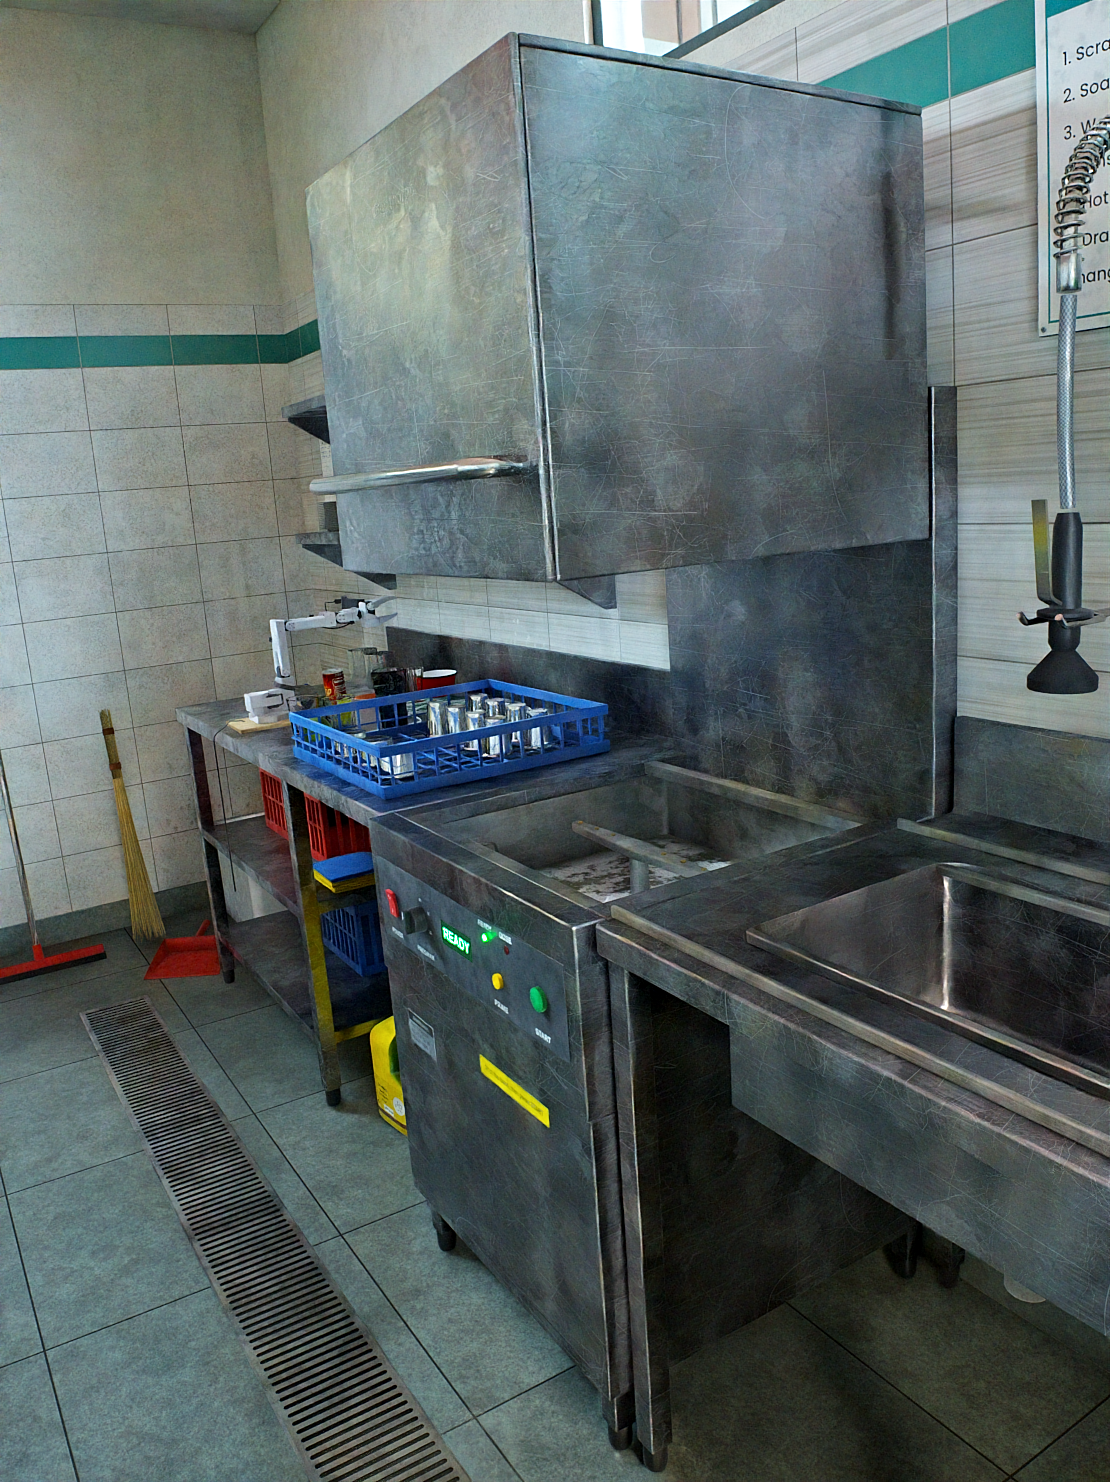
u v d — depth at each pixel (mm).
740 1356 1784
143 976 3479
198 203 3675
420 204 1396
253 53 3686
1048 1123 885
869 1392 1686
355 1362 1825
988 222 1519
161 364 3693
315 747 2319
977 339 1571
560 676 2665
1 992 3421
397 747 2035
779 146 1374
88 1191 2356
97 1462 1643
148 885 3762
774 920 1364
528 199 1207
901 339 1535
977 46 1477
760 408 1421
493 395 1326
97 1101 2732
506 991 1576
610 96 1239
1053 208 1420
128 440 3677
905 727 1735
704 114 1309
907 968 1511
